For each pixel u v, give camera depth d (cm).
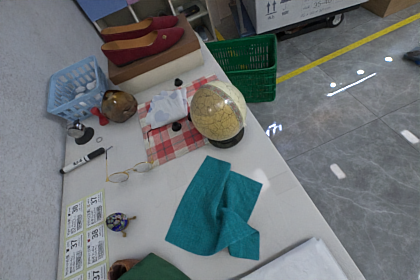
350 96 135.4
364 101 131.2
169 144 55.6
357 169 111.2
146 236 44.6
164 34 61.6
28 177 50.4
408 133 114.6
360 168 111.1
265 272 35.1
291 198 41.6
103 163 58.1
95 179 55.9
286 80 155.5
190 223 43.7
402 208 97.6
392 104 125.7
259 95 146.2
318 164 117.5
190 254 40.7
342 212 102.5
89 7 139.8
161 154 54.5
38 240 45.9
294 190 42.3
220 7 213.0
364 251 92.6
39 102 65.4
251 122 53.5
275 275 34.6
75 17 128.6
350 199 104.6
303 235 37.9
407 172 104.9
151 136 58.7
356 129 122.9
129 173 54.2
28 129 56.7
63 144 67.4
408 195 99.7
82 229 48.8
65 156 63.2
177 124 56.6
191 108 42.8
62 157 64.3
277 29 159.2
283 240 38.2
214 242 40.6
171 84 69.1
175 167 51.9
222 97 39.3
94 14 143.7
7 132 50.4
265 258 37.4
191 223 43.6
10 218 42.5
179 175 50.4
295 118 136.6
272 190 43.3
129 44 64.1
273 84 135.1
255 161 47.6
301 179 115.4
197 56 67.3
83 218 50.4
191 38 63.3
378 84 135.2
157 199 48.5
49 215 51.2
